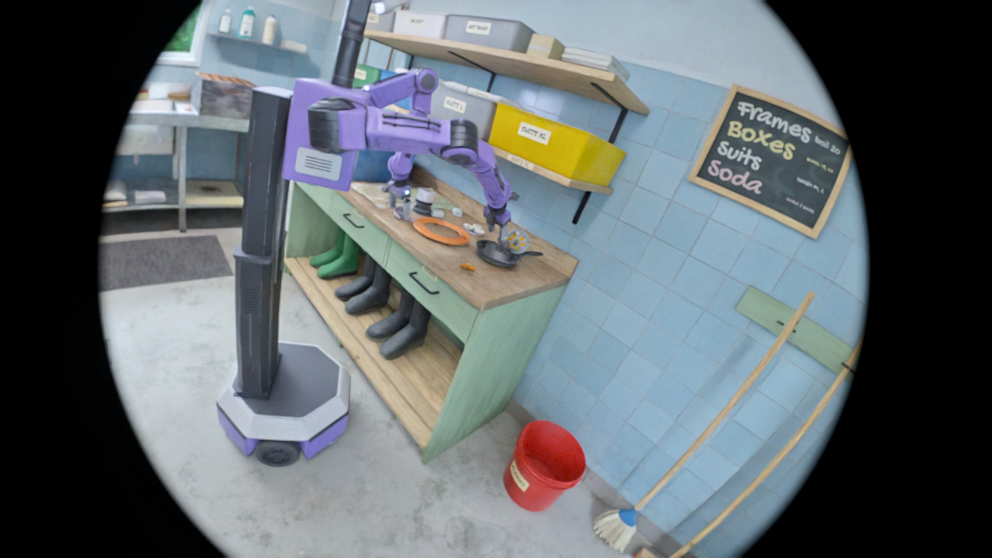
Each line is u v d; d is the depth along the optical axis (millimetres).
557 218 1535
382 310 2098
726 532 1144
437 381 1723
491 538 1218
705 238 1154
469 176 1860
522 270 1393
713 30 1040
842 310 883
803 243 954
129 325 1407
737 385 1120
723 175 1082
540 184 1574
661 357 1296
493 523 1276
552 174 1089
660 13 1146
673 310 1252
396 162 1303
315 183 828
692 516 1241
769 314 1023
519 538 1249
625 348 1390
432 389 1664
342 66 829
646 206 1279
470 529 1227
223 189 2603
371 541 1074
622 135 1306
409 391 1604
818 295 934
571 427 1598
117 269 1659
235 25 2266
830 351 898
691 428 1236
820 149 875
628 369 1389
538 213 1598
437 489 1336
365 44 2410
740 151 1038
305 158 792
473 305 1089
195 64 2195
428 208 1599
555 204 1534
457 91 1334
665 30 1147
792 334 979
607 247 1398
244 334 1027
